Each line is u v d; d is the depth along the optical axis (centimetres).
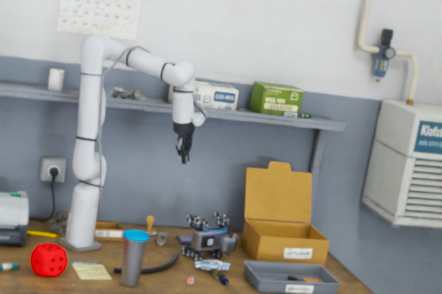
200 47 343.4
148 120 345.1
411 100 358.5
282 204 350.4
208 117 351.4
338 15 355.4
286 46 352.8
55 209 343.9
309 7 351.3
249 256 335.1
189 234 350.0
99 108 301.3
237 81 350.9
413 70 357.5
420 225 351.3
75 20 327.8
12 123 331.2
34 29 324.9
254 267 315.3
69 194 343.9
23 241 304.3
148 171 350.2
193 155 353.6
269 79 354.3
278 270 318.1
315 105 362.4
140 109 323.5
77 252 309.1
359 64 363.2
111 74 336.7
